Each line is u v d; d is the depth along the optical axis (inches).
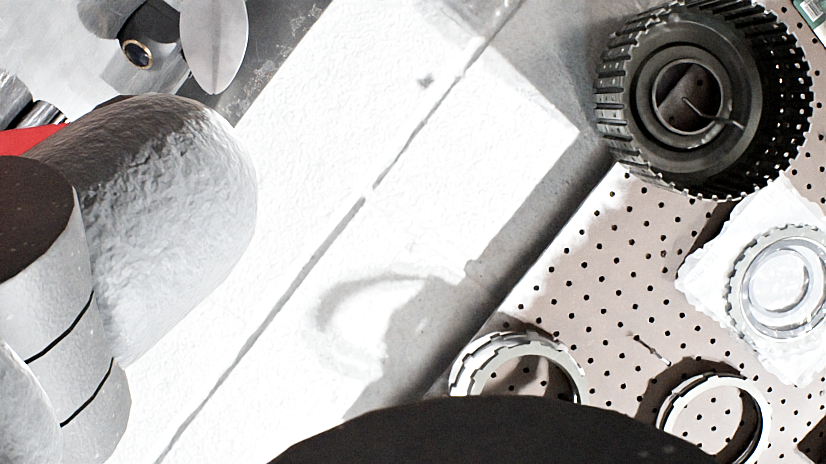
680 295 38.25
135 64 20.87
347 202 37.75
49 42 15.94
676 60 35.37
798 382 39.23
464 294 38.77
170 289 3.34
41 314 2.76
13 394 2.56
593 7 36.77
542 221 38.42
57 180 3.05
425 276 38.50
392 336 38.92
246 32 15.73
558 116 37.59
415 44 36.62
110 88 24.14
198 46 16.04
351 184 37.54
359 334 38.82
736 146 36.72
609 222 37.39
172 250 3.32
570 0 36.65
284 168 37.24
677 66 37.49
